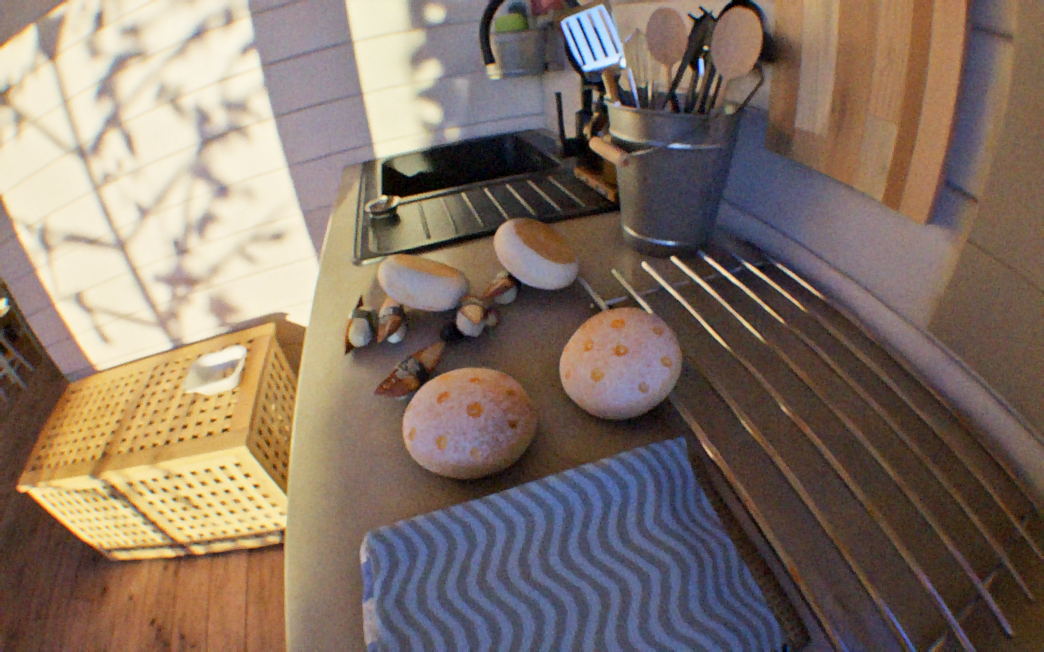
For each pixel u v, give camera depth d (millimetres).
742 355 337
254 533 1035
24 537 926
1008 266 181
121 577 917
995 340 200
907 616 149
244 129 921
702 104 400
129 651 711
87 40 602
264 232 1092
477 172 1122
